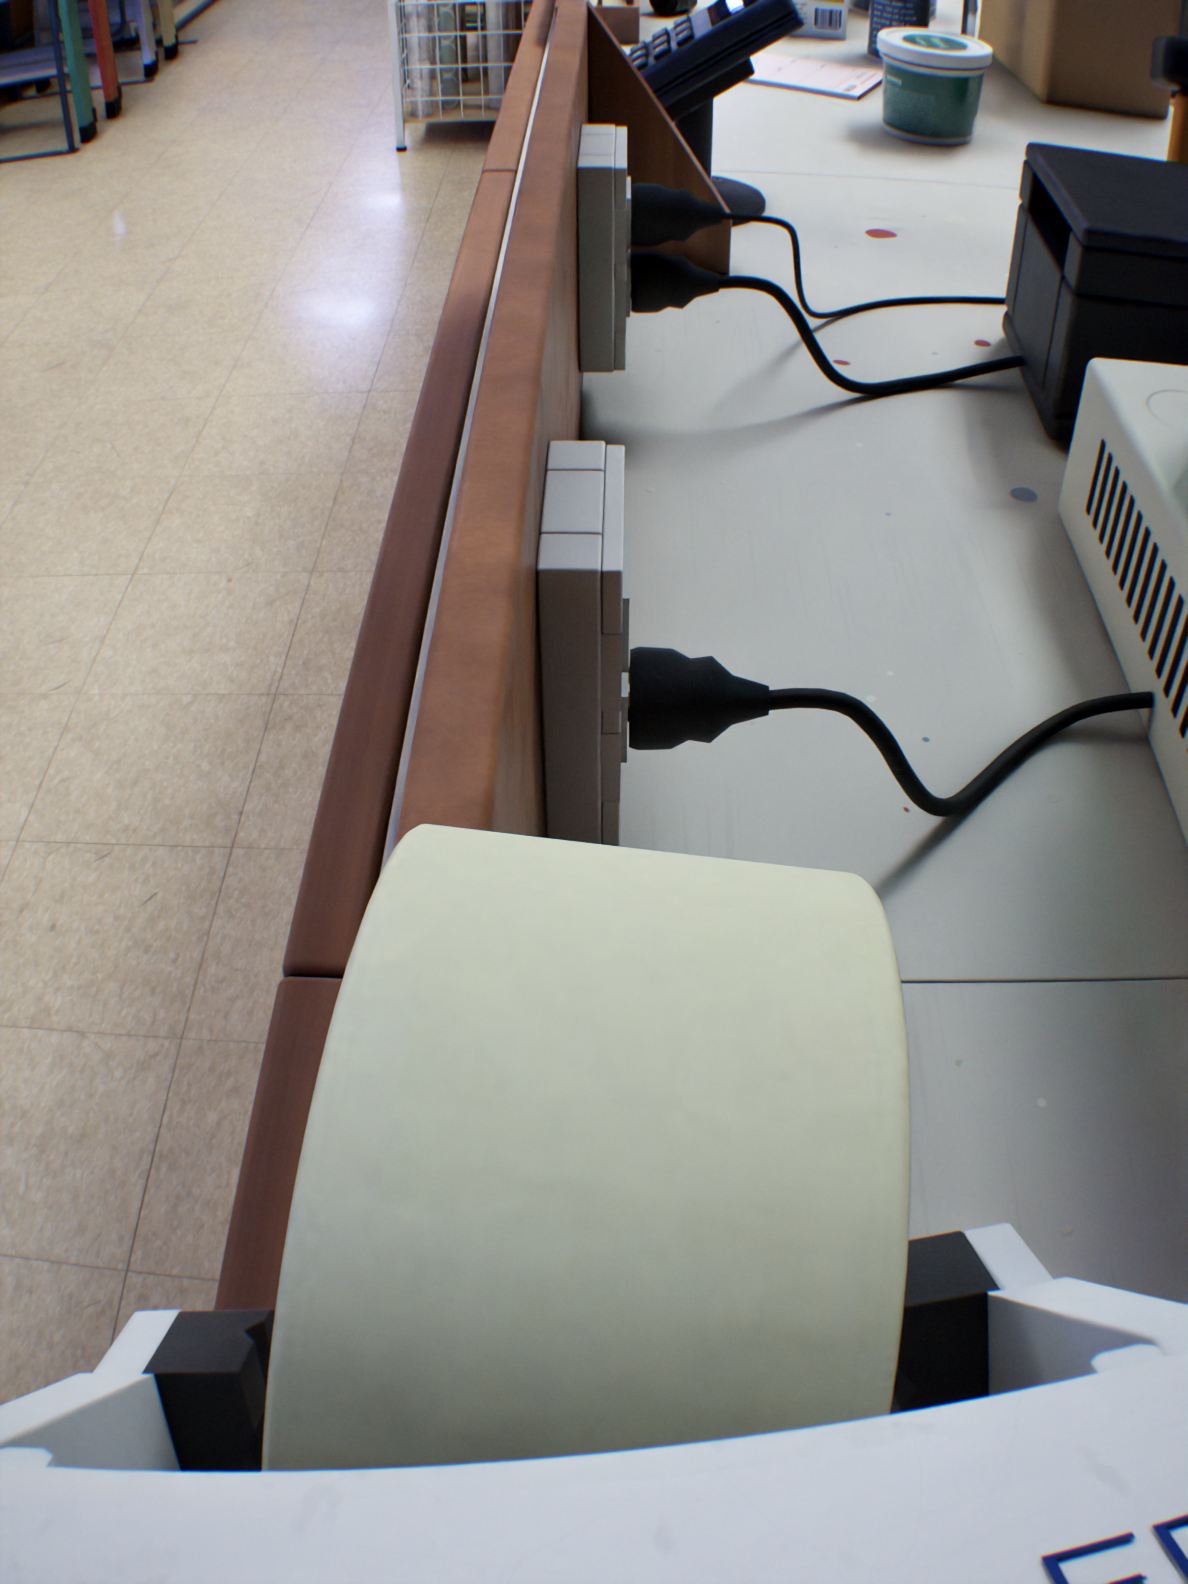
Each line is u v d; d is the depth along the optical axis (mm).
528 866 140
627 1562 69
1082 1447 72
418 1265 106
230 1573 69
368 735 566
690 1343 104
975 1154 418
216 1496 79
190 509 2372
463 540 333
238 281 3101
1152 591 545
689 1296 105
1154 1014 455
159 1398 115
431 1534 73
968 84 1072
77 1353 1268
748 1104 114
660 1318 105
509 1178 110
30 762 1907
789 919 134
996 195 1024
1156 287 650
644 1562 68
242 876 1745
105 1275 1336
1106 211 653
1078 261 648
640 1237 108
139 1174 1428
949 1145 421
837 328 833
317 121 4040
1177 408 581
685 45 870
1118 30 1176
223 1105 1495
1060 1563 61
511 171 1058
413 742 283
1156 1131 420
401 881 134
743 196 984
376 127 3956
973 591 631
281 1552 72
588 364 709
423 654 603
